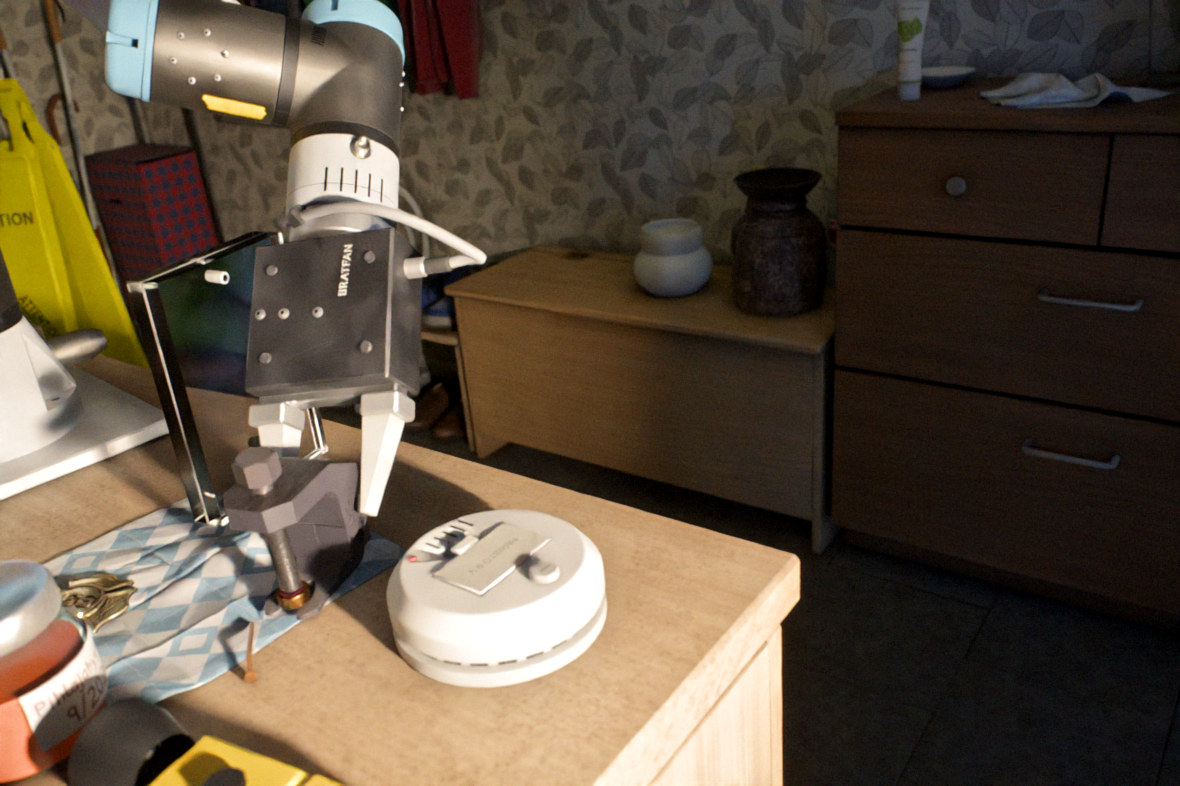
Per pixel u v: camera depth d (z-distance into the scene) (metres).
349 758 0.411
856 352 1.729
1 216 2.395
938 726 1.505
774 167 2.069
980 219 1.520
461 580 0.460
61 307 2.452
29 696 0.398
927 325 1.634
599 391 2.125
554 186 2.431
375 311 0.530
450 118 2.546
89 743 0.377
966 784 1.401
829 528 1.960
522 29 2.311
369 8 0.586
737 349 1.875
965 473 1.694
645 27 2.122
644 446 2.108
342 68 0.569
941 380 1.656
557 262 2.349
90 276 2.608
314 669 0.466
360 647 0.478
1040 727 1.486
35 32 3.033
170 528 0.597
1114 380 1.494
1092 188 1.412
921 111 1.508
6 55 2.817
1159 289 1.411
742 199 2.142
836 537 1.997
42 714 0.404
